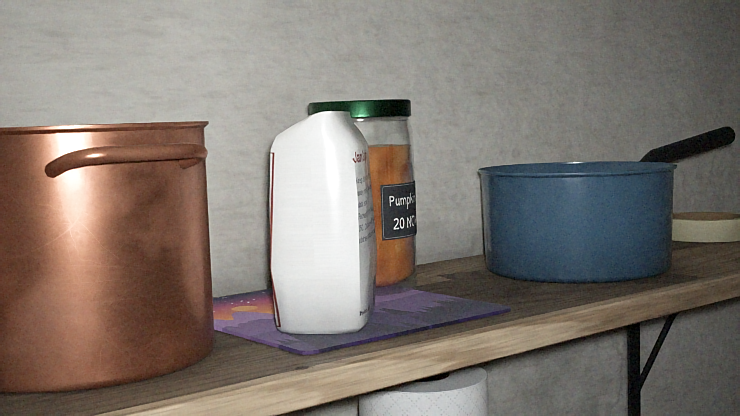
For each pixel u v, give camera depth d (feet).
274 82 2.852
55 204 1.761
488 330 2.208
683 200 4.178
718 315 4.396
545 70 3.586
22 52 2.391
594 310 2.430
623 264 2.742
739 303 4.501
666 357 4.160
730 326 4.463
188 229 1.935
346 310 2.156
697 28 4.177
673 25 4.068
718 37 4.280
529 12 3.516
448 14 3.269
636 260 2.755
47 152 1.750
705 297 2.735
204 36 2.701
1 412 1.695
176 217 1.900
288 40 2.875
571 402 3.779
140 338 1.844
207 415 1.752
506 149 3.478
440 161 3.281
